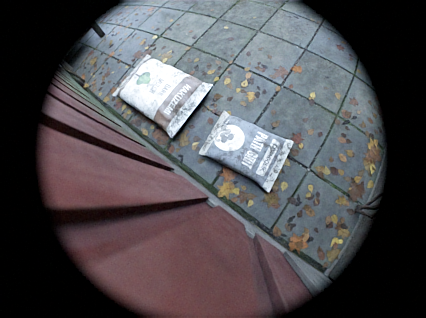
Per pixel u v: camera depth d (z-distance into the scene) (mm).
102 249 101
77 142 192
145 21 1284
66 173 119
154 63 958
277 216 708
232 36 1034
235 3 1137
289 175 744
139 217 179
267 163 713
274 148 722
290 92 850
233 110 883
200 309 85
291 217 694
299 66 878
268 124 827
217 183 796
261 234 609
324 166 722
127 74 1124
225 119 825
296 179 733
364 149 699
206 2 1203
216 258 169
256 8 1080
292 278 265
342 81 808
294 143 777
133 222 161
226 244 234
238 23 1061
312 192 705
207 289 109
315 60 873
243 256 230
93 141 271
